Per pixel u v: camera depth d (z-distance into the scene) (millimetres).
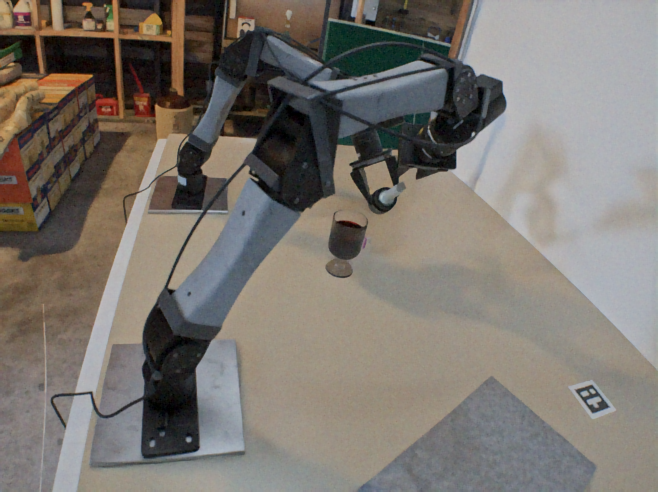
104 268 1895
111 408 478
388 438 531
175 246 814
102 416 425
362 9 3632
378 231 1024
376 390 600
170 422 476
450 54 2168
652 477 514
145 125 3670
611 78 845
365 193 881
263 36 726
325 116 368
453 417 574
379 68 2754
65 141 2401
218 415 506
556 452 540
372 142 848
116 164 2873
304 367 614
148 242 808
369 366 639
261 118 3705
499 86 533
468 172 1433
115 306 645
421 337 718
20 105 1811
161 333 434
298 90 356
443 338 726
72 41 3513
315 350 648
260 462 471
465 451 526
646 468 528
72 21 3407
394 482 473
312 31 3846
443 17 4276
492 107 543
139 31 3489
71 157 2497
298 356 631
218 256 436
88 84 2771
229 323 663
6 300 1575
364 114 405
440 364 668
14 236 1947
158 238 826
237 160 1249
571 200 986
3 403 1190
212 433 482
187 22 3743
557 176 1031
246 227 412
